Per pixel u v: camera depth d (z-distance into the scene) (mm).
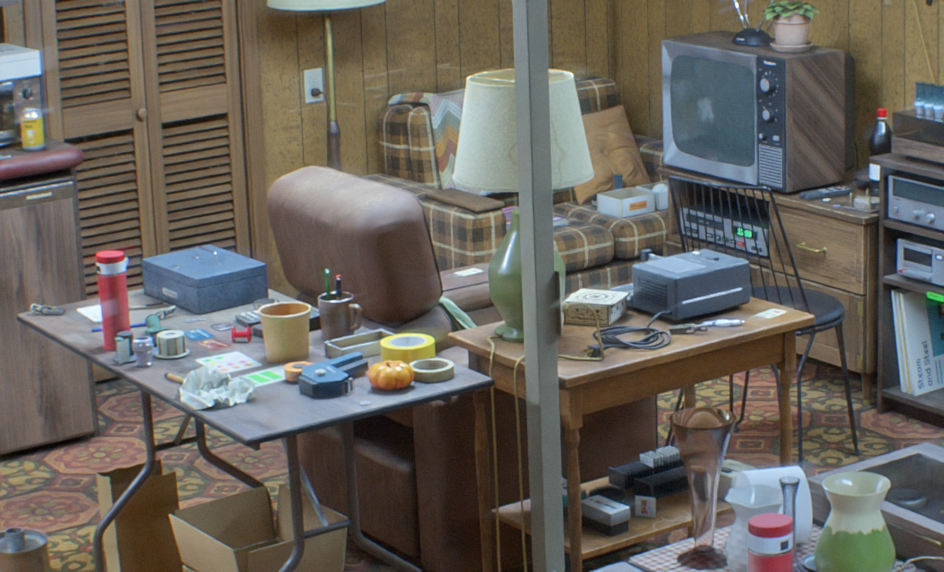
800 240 6647
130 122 6882
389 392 4471
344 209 5065
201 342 4858
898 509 3525
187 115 7006
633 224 7200
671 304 4959
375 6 7351
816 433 6392
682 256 5119
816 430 6418
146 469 5170
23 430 6289
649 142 7759
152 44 6871
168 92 6946
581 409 4691
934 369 6506
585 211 7365
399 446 5378
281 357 4683
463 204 6809
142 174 6948
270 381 4561
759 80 6661
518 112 4441
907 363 6468
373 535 5414
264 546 5032
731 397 6363
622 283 7222
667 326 4965
